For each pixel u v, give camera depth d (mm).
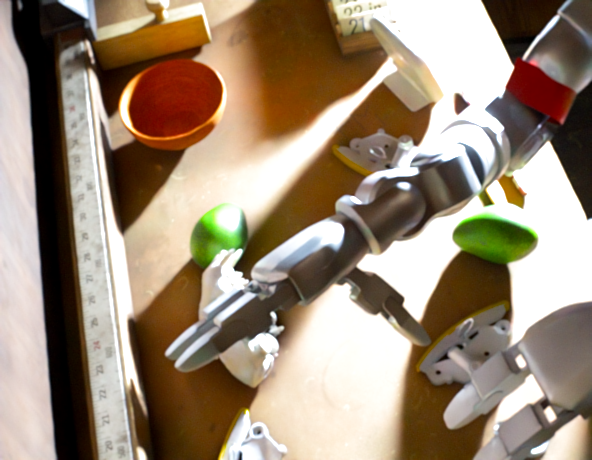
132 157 1076
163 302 966
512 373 770
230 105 1107
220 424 887
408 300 944
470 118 834
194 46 1159
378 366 907
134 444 816
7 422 721
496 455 754
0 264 807
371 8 1129
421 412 877
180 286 975
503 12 2312
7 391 740
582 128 2175
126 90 1061
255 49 1154
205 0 1211
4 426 712
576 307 755
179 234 1011
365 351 917
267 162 1055
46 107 1134
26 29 1133
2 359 749
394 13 1169
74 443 891
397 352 913
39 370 842
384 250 754
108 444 815
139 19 1126
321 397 894
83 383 922
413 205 753
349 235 738
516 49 2293
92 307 893
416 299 944
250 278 973
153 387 914
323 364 913
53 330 923
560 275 945
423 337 781
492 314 916
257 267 758
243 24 1180
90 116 1032
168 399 906
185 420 892
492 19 2301
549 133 881
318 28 1165
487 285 946
